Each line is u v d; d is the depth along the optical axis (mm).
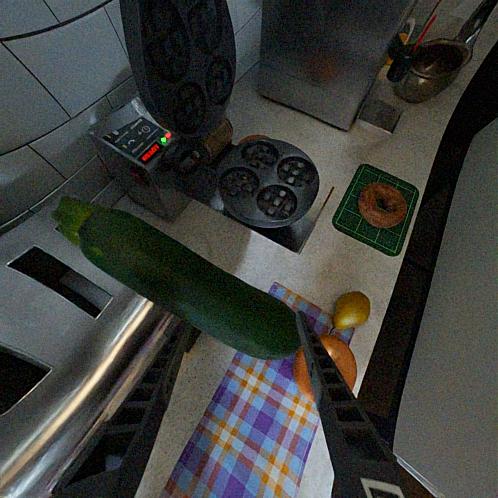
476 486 338
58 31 389
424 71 853
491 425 336
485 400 348
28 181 420
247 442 429
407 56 623
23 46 371
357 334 515
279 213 460
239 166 488
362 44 558
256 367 478
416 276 1509
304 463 422
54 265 384
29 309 309
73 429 274
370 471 96
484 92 1749
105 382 288
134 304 318
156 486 405
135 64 297
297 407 454
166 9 304
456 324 434
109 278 330
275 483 410
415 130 780
